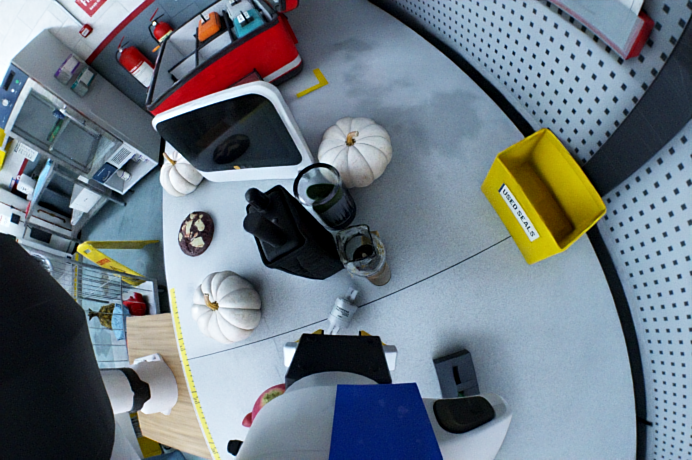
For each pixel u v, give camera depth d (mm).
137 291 1458
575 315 224
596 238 307
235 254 402
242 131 312
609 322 197
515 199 240
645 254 159
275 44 401
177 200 491
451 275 298
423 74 406
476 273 289
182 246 421
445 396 233
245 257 394
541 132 233
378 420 75
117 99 1534
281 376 319
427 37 576
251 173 416
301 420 78
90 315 1211
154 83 445
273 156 355
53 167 1277
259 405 233
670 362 93
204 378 350
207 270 410
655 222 135
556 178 252
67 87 996
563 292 240
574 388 191
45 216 1865
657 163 114
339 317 297
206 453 445
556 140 221
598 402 165
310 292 346
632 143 126
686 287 86
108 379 370
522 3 192
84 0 747
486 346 257
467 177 328
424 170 351
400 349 289
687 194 78
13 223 1407
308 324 333
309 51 523
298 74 501
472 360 257
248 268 386
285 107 276
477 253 295
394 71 427
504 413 78
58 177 1878
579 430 162
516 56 274
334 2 594
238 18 450
